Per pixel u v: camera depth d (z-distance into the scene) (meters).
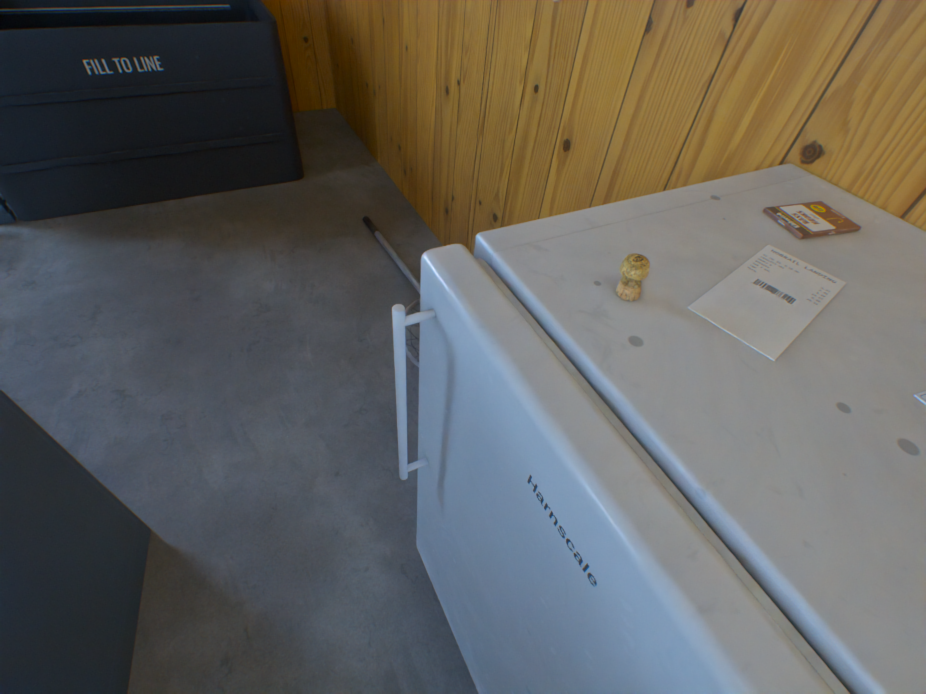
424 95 1.661
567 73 1.001
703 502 0.294
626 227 0.501
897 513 0.292
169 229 1.841
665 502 0.289
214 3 2.105
